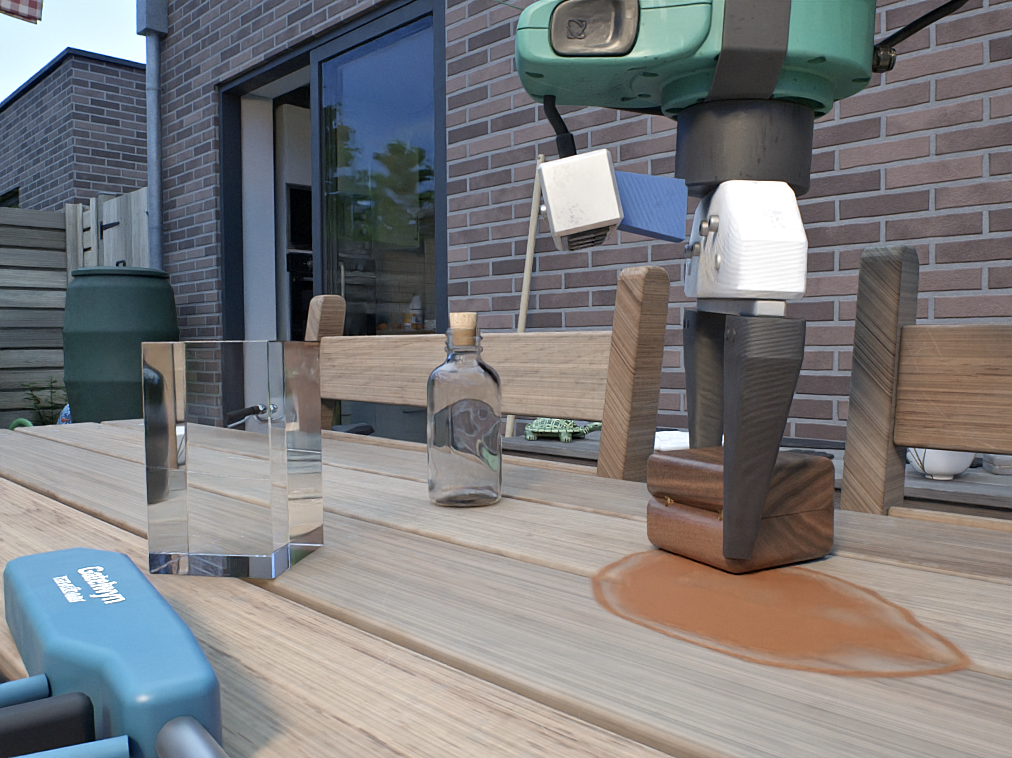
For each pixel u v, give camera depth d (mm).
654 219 301
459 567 307
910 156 1861
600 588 280
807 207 2039
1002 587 273
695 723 179
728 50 262
